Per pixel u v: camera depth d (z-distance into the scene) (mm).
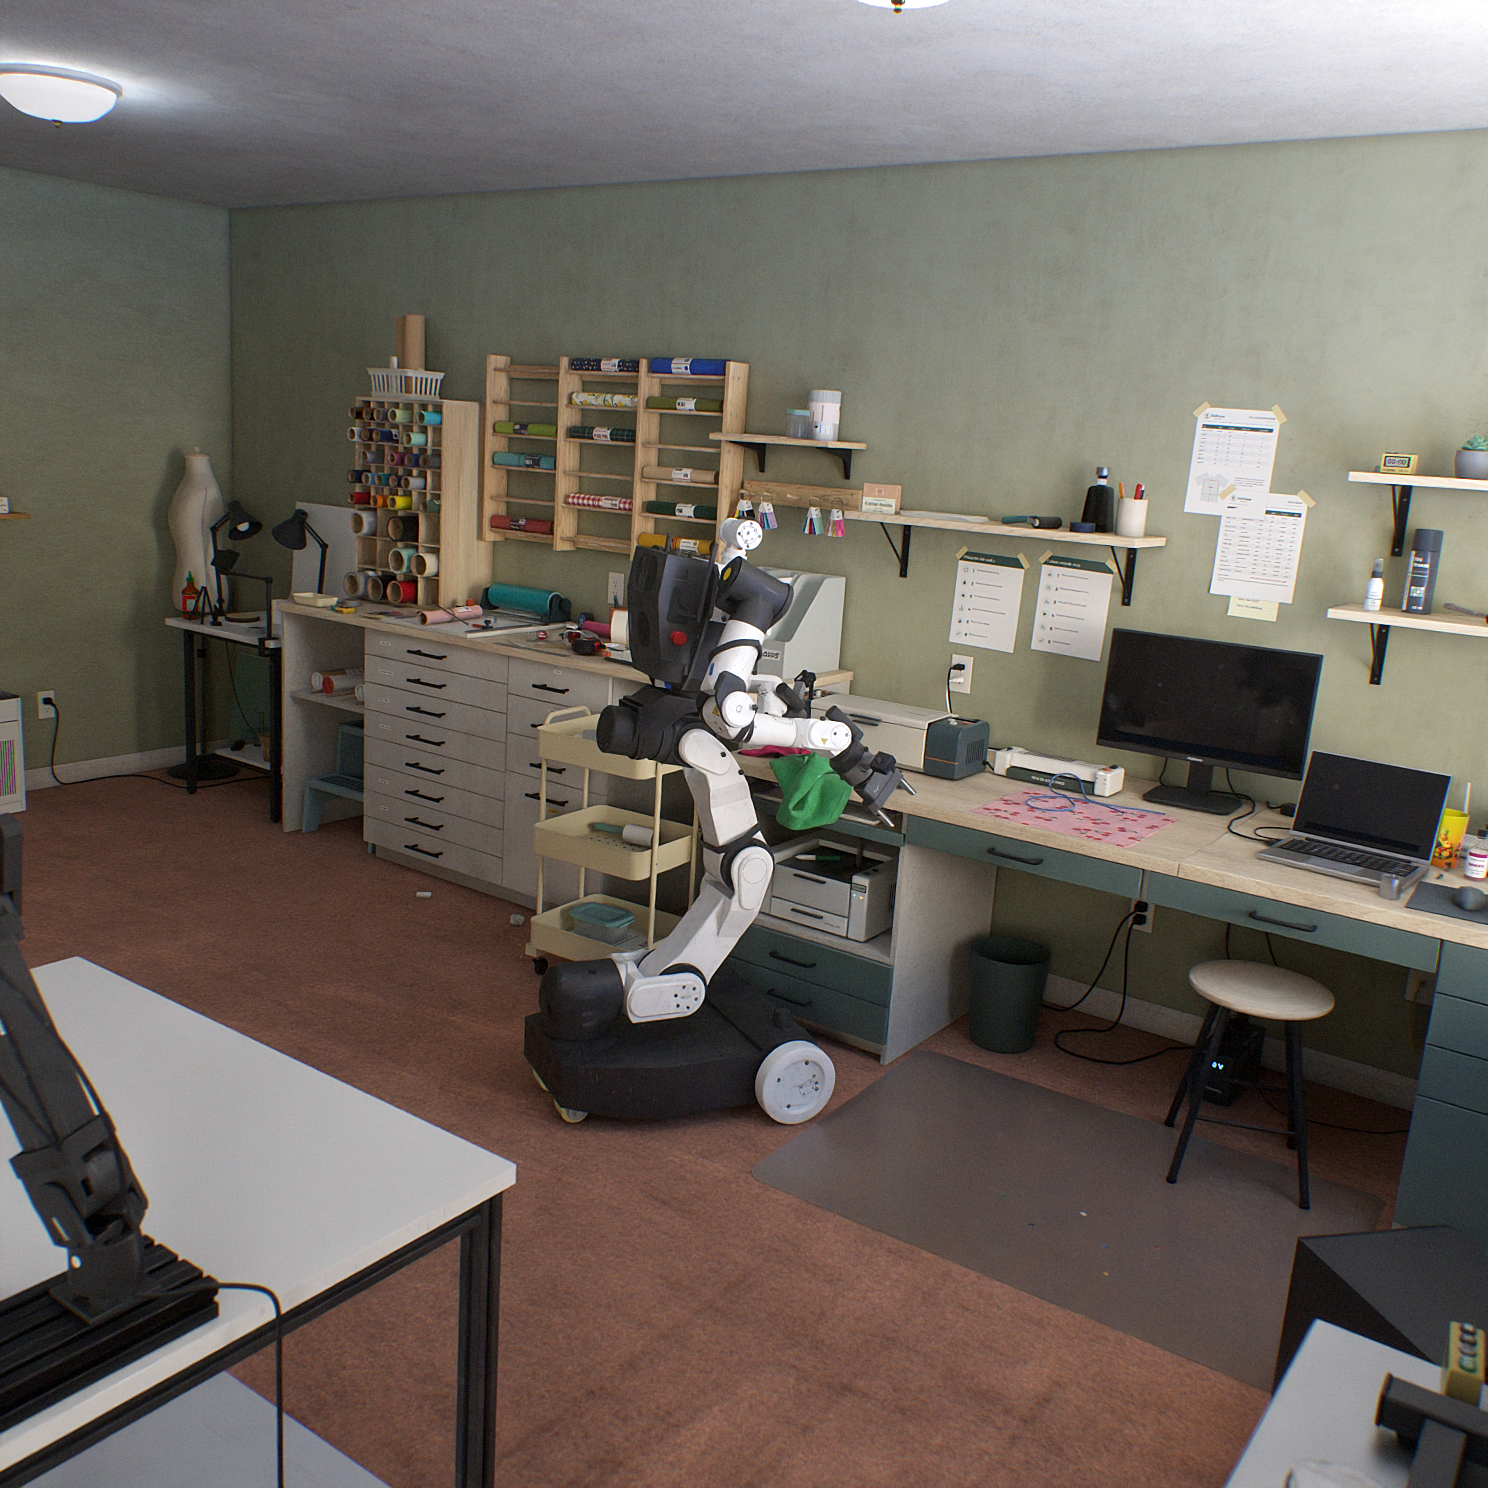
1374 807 3289
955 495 4205
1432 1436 1057
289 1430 1942
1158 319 3780
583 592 5140
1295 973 3304
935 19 2719
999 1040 3842
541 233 5023
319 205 5700
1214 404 3724
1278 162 3548
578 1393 2392
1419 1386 1108
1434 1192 2934
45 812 5480
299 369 5915
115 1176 1268
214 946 4247
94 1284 1252
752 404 4590
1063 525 4018
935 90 3263
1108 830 3387
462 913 4667
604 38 3004
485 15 2888
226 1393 2006
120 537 5908
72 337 5592
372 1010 3867
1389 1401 1092
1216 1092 3618
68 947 4166
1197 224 3686
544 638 4702
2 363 5390
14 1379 1167
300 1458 1891
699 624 3185
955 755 3770
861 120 3618
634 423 4891
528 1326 2561
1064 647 4065
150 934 4308
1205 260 3687
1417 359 3424
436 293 5375
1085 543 3987
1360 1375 1180
